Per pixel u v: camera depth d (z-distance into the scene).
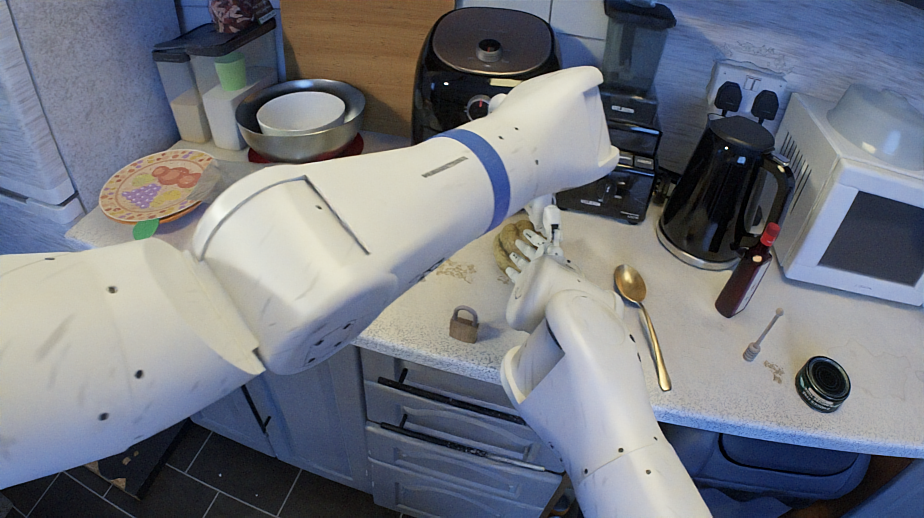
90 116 0.991
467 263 0.834
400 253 0.267
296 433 1.126
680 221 0.804
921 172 0.588
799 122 0.777
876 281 0.676
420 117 0.873
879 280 0.674
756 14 0.781
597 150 0.426
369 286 0.246
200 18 1.217
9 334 0.140
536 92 0.400
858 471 0.613
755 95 0.837
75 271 0.177
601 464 0.304
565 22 0.929
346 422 0.991
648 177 0.839
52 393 0.146
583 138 0.402
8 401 0.133
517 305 0.455
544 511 0.964
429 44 0.868
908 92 0.712
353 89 1.118
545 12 0.932
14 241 1.169
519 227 0.768
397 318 0.742
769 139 0.689
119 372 0.169
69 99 0.927
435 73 0.820
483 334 0.714
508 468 0.865
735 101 0.842
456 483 0.963
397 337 0.713
